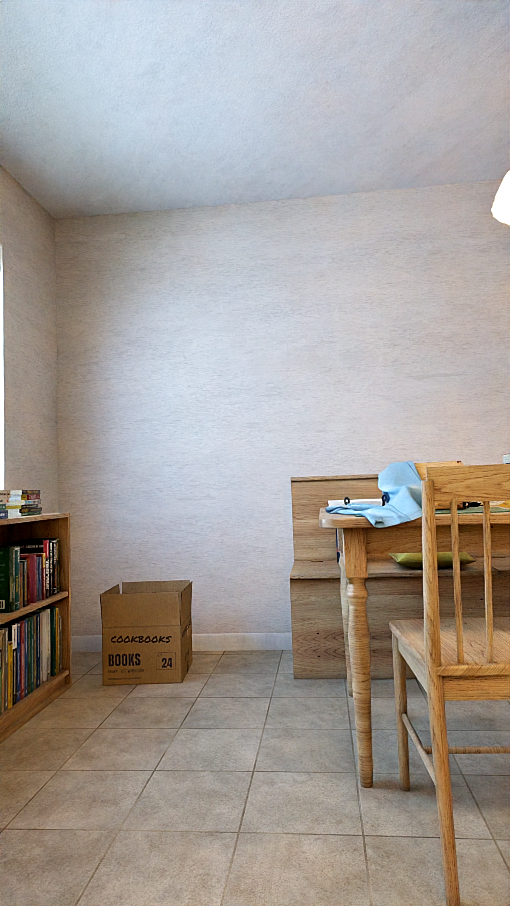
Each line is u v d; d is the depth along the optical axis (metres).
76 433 3.230
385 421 3.060
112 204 3.192
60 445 3.235
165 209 3.268
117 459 3.196
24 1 1.885
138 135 2.590
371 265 3.126
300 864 1.310
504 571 2.474
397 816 1.483
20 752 1.938
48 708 2.325
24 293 2.945
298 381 3.123
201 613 3.089
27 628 2.267
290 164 2.863
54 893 1.251
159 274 3.245
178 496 3.146
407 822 1.456
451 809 1.193
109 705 2.328
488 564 1.220
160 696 2.406
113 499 3.182
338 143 2.705
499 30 2.077
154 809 1.557
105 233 3.295
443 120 2.568
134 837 1.436
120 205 3.206
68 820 1.523
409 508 1.606
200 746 1.923
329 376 3.107
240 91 2.331
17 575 2.213
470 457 3.003
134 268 3.263
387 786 1.629
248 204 3.220
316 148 2.737
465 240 3.083
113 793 1.648
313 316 3.139
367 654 1.645
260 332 3.163
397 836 1.400
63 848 1.405
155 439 3.182
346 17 1.990
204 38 2.056
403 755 1.605
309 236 3.172
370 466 3.052
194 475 3.145
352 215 3.156
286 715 2.155
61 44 2.063
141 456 3.183
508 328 3.029
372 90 2.356
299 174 2.956
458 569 1.225
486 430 3.004
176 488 3.151
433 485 1.219
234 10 1.944
